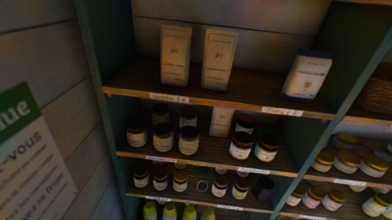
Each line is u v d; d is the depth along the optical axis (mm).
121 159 845
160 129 756
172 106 1015
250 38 789
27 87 408
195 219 1150
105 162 820
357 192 1084
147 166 1095
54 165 517
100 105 650
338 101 594
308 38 772
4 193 386
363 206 983
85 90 615
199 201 945
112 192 933
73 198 621
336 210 975
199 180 1049
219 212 1316
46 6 432
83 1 471
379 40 478
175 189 963
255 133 964
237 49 819
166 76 633
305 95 627
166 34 574
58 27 473
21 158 415
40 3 416
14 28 367
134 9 760
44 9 427
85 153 660
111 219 963
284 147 899
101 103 645
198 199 954
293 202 945
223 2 723
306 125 752
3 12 344
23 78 398
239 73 822
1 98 358
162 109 880
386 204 896
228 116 835
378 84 579
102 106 652
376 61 498
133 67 763
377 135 1020
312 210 962
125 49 745
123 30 707
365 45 519
